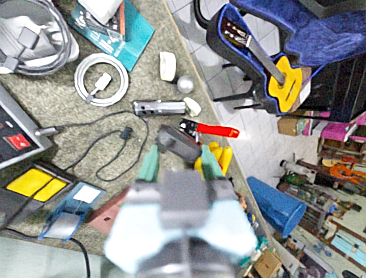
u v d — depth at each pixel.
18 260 0.238
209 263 0.058
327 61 0.892
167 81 0.298
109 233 0.313
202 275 0.055
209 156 0.155
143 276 0.059
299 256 3.863
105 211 0.290
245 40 0.618
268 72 0.777
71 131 0.241
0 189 0.208
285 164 2.607
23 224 0.250
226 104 1.435
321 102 1.656
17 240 0.255
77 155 0.257
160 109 0.230
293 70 0.895
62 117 0.228
